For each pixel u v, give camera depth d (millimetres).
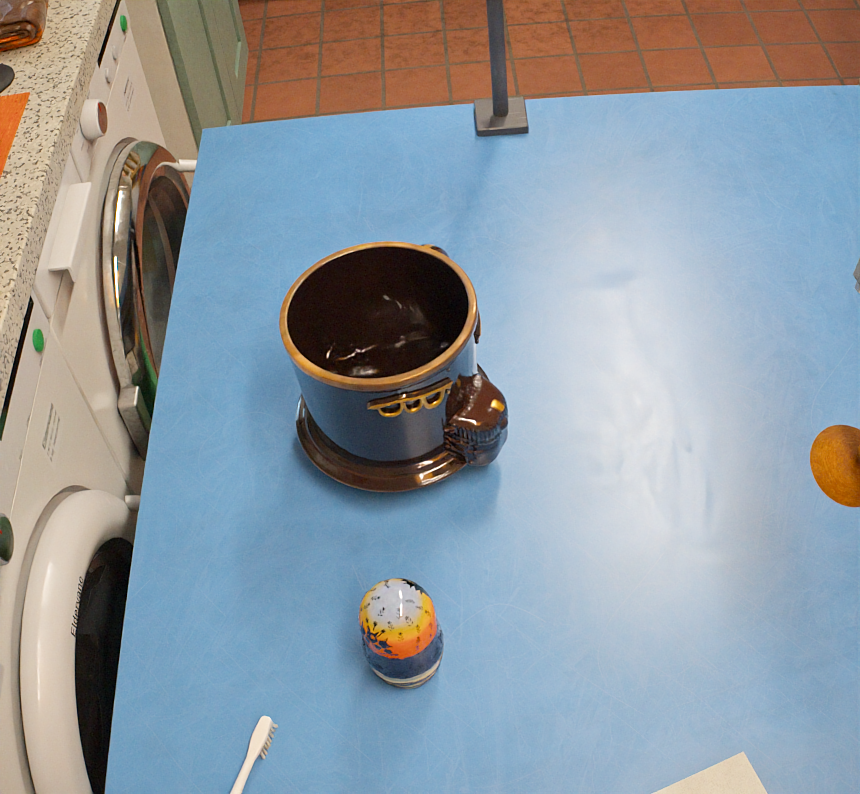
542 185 1260
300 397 1045
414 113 1361
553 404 1065
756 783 818
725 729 850
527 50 2666
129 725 891
